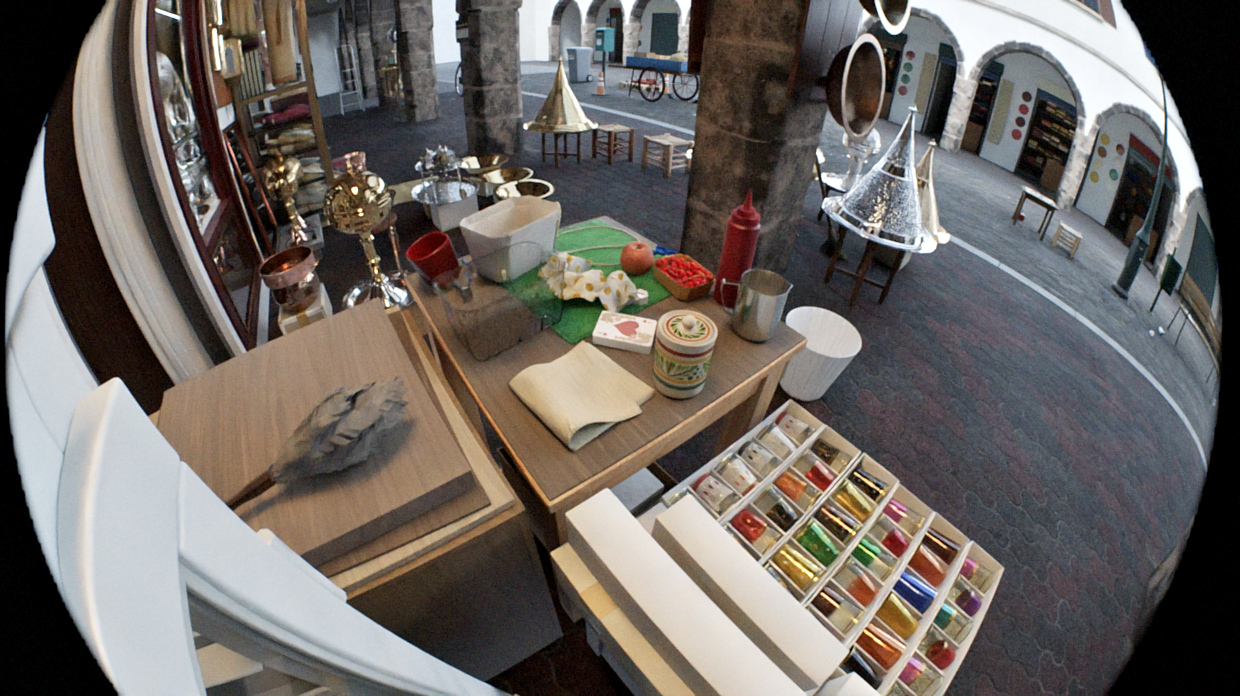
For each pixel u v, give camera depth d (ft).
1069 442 4.041
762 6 3.789
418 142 14.416
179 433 1.241
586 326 2.215
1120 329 6.781
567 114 10.379
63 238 1.803
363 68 28.047
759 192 5.135
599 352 2.058
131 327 2.905
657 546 1.330
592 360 1.976
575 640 2.760
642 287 2.524
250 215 6.105
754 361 2.059
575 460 1.584
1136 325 7.108
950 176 16.618
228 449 1.235
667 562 1.284
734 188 5.273
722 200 5.524
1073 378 5.151
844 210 5.811
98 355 2.630
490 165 9.758
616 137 12.177
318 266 6.963
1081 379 5.125
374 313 1.941
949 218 11.022
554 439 1.657
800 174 5.366
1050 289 7.952
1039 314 6.832
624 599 1.279
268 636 0.252
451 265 2.372
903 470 3.967
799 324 4.883
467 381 1.900
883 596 1.559
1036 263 9.221
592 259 2.770
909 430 4.409
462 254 7.271
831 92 3.910
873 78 4.187
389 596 1.164
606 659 2.433
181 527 0.197
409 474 1.269
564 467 1.557
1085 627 1.972
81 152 1.545
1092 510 3.108
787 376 4.735
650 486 2.921
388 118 19.769
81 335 2.364
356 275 6.709
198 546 0.207
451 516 1.267
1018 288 7.684
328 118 22.785
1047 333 6.242
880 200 5.349
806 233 8.651
